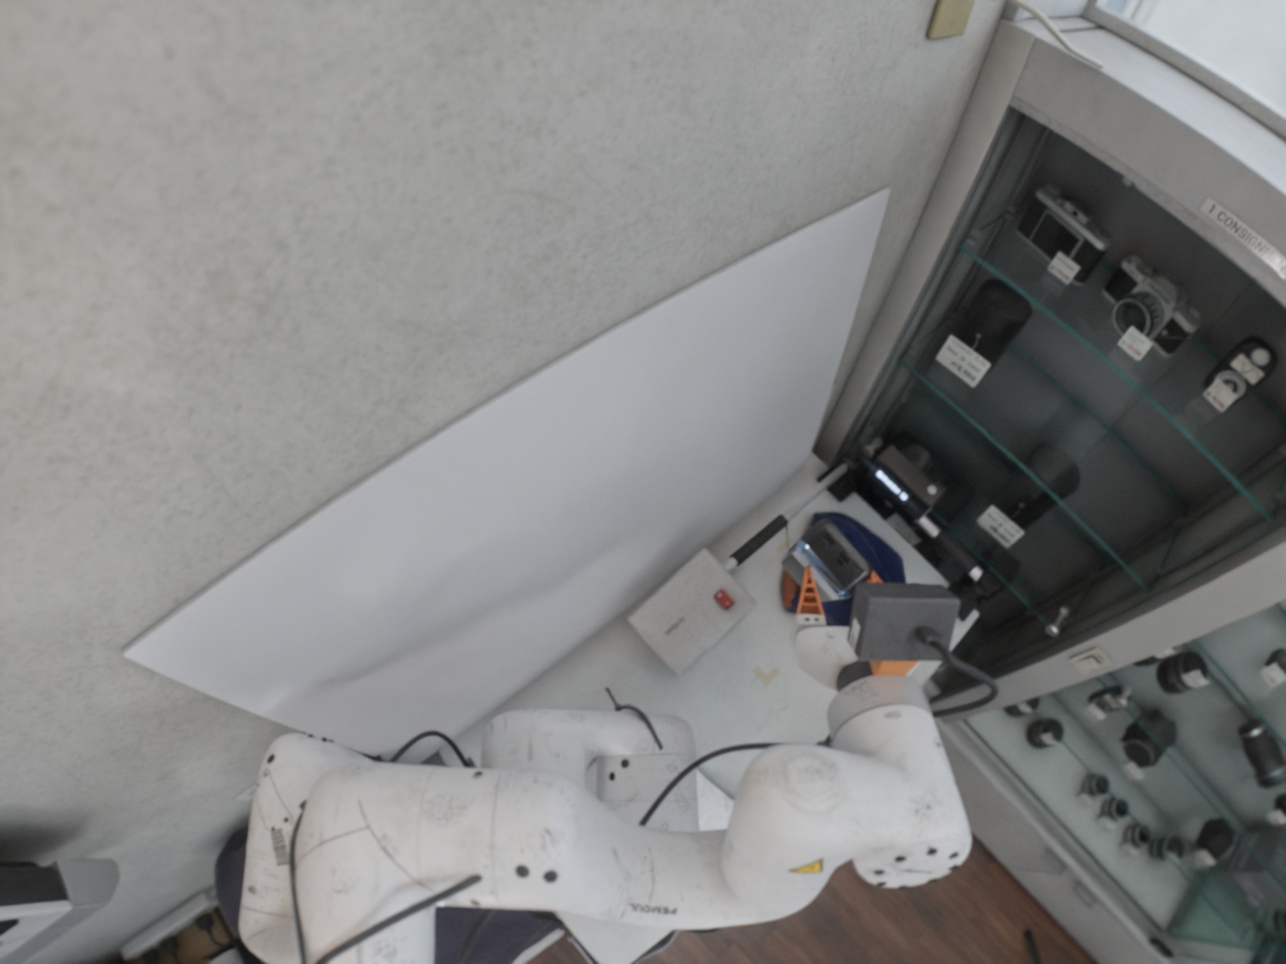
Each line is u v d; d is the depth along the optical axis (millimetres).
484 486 458
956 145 594
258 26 152
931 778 307
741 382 640
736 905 325
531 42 230
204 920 652
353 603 436
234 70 157
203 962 657
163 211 174
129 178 156
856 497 1000
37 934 259
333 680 482
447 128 238
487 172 272
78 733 304
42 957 445
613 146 312
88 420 201
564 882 271
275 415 284
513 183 287
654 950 658
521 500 506
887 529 970
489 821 277
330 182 219
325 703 496
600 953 636
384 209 248
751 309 551
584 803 319
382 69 197
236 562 331
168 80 143
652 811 397
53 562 224
